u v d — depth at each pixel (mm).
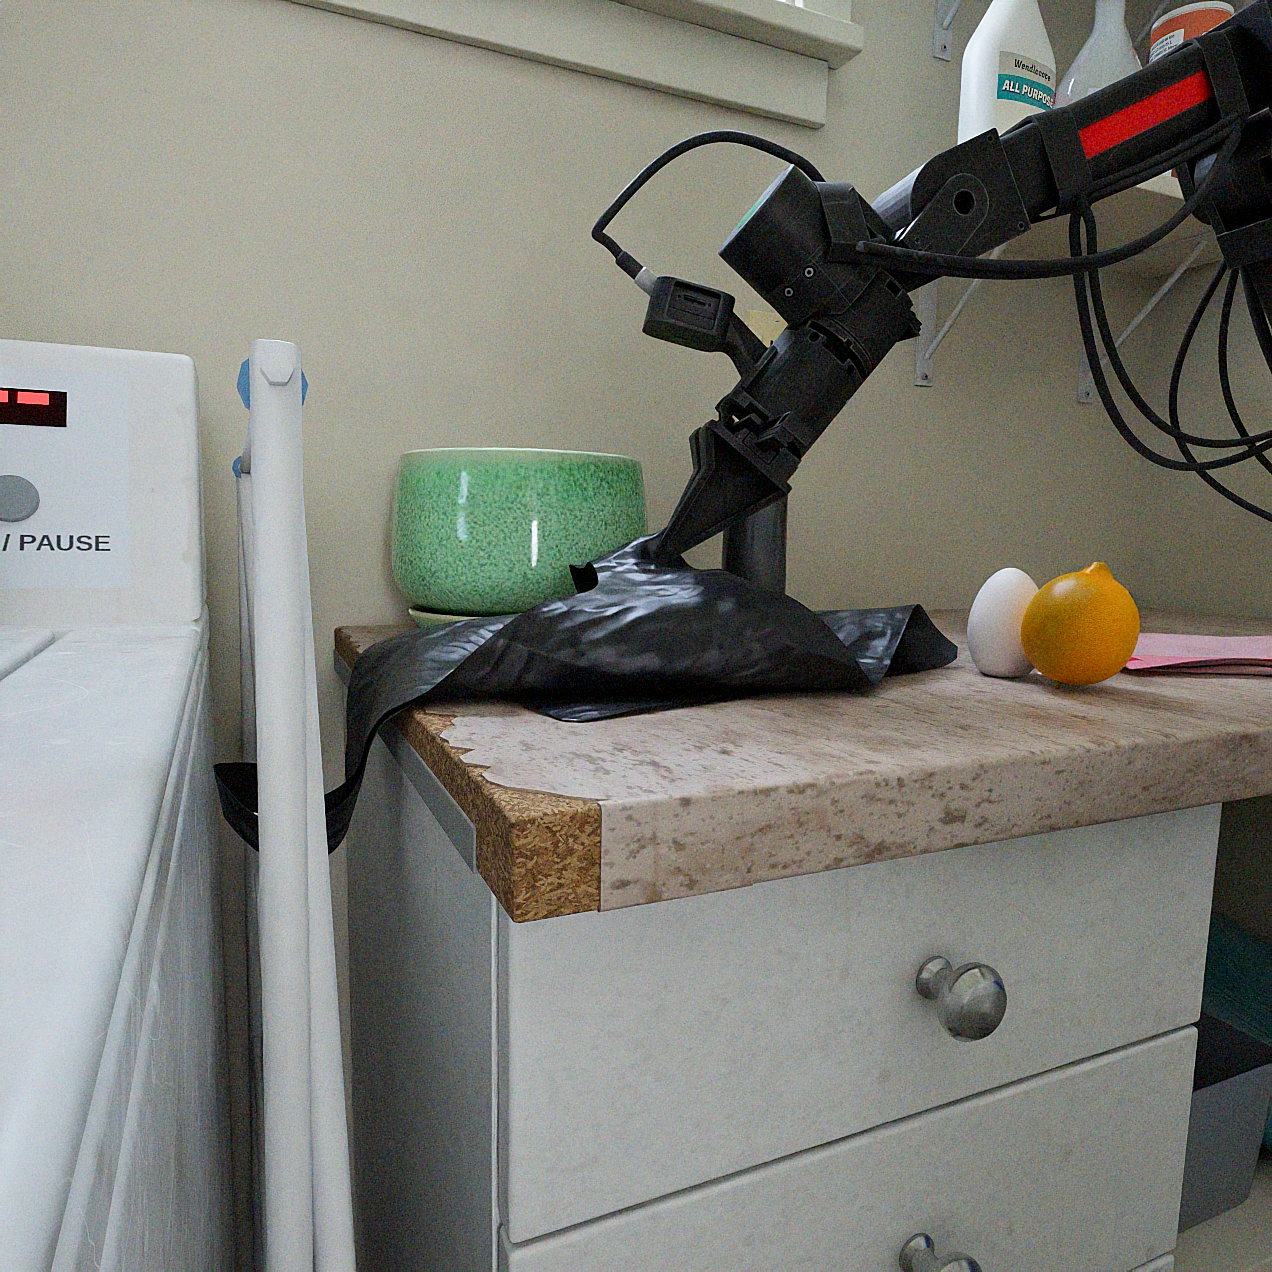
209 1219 330
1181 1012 489
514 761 349
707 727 414
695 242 877
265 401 236
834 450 975
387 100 747
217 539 734
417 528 647
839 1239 403
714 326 505
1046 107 849
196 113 692
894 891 391
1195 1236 644
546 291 822
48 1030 101
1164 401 1144
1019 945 428
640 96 836
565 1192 340
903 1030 403
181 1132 219
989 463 1069
